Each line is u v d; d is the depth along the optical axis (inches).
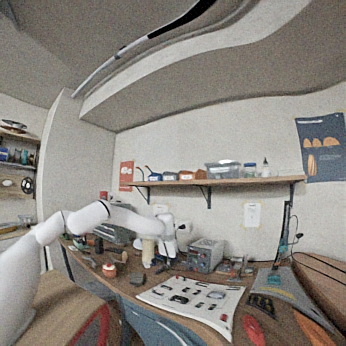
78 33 24.93
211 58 25.99
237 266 28.78
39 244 17.40
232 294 17.32
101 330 18.04
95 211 21.36
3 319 13.81
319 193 23.69
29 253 14.51
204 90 38.13
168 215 30.45
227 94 38.69
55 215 20.17
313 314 12.97
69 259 44.06
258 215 32.97
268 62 21.99
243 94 37.40
